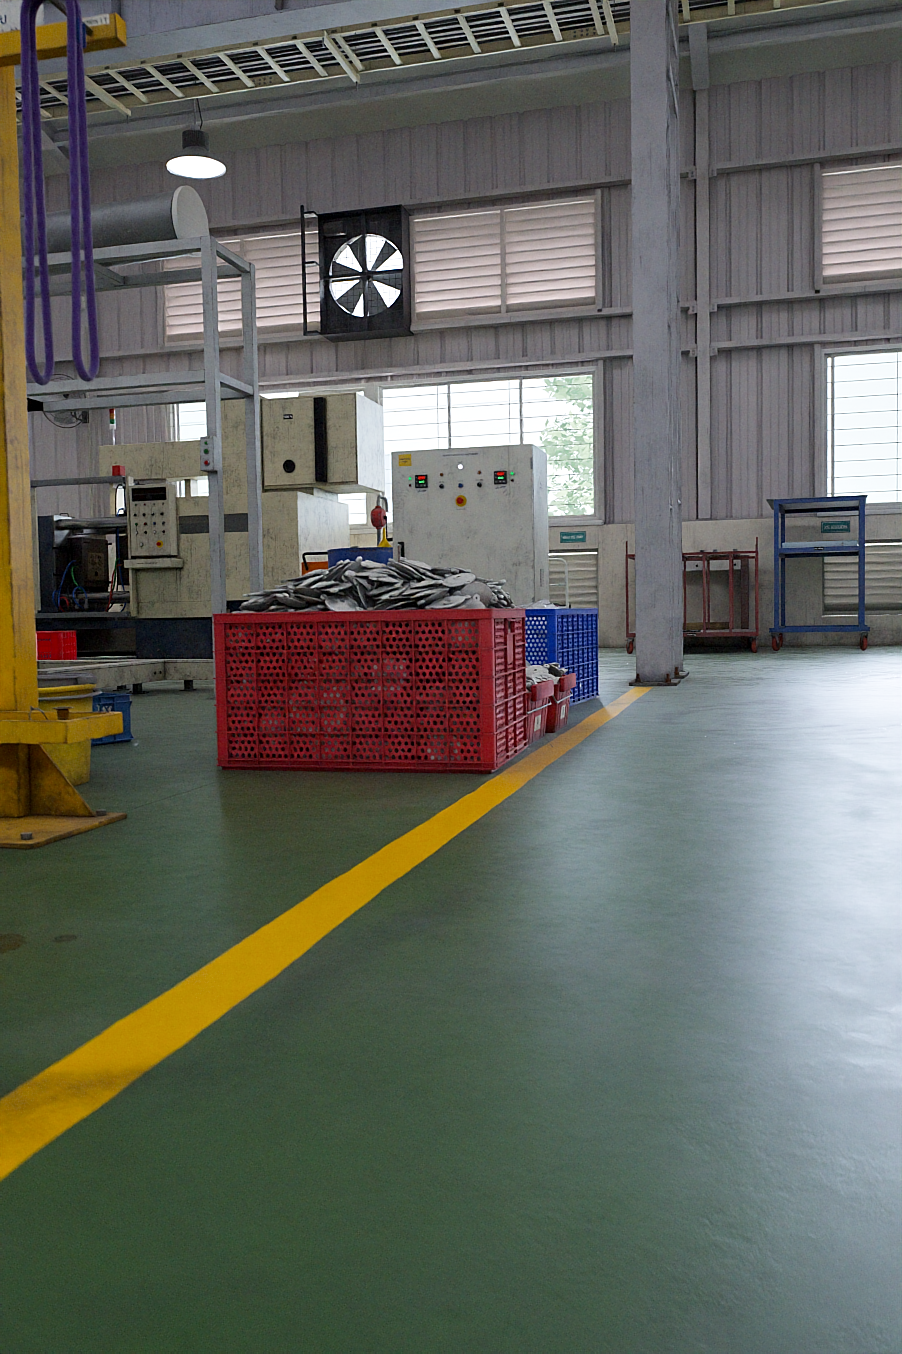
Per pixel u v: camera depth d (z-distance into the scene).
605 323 12.976
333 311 13.604
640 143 6.347
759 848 2.058
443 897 1.745
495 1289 0.733
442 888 1.802
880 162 12.126
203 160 8.928
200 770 3.238
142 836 2.275
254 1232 0.806
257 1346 0.680
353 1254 0.776
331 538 11.751
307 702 3.166
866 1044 1.131
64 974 1.400
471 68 12.480
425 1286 0.738
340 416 11.082
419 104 13.083
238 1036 1.183
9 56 2.307
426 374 13.563
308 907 1.698
